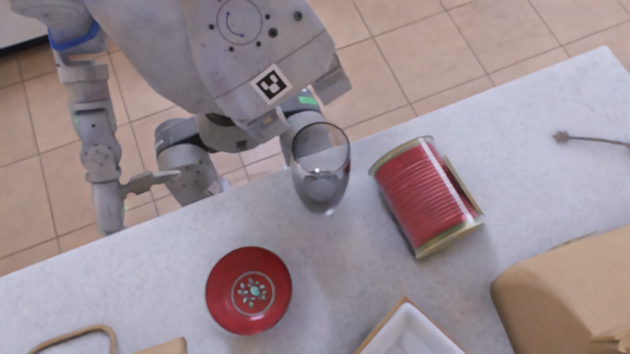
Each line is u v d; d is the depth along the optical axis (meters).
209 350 0.536
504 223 0.589
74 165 1.600
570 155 0.623
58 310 0.553
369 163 0.620
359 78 1.722
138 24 0.501
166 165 0.837
